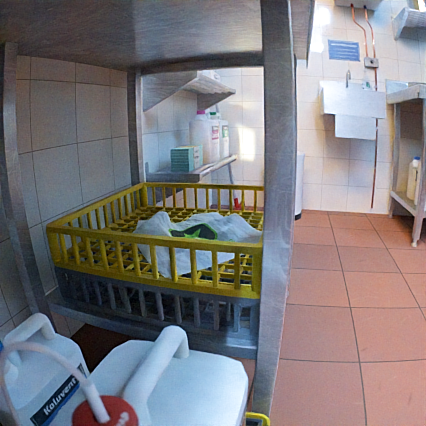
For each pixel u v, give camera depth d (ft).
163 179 4.351
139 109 3.497
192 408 0.892
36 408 0.954
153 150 4.590
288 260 1.390
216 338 1.856
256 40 2.363
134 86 3.341
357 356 2.485
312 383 2.241
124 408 0.678
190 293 1.830
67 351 1.280
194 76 3.798
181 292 1.845
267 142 1.259
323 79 6.341
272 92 1.190
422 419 1.552
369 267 4.252
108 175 3.487
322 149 6.851
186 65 3.288
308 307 3.400
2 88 1.553
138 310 2.069
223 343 1.807
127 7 1.439
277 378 2.349
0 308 1.919
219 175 7.702
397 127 5.923
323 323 3.071
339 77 6.219
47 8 1.174
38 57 2.085
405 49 5.482
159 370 0.907
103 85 3.147
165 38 2.224
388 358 2.366
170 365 1.117
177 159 4.428
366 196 6.870
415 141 6.119
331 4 5.647
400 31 5.072
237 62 3.138
